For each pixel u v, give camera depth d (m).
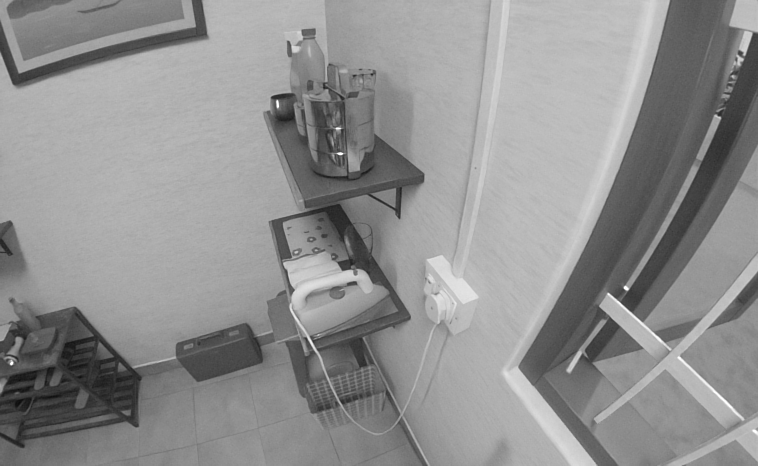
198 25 0.736
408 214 0.696
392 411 1.324
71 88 0.672
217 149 0.983
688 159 0.237
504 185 0.392
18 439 0.905
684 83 0.183
